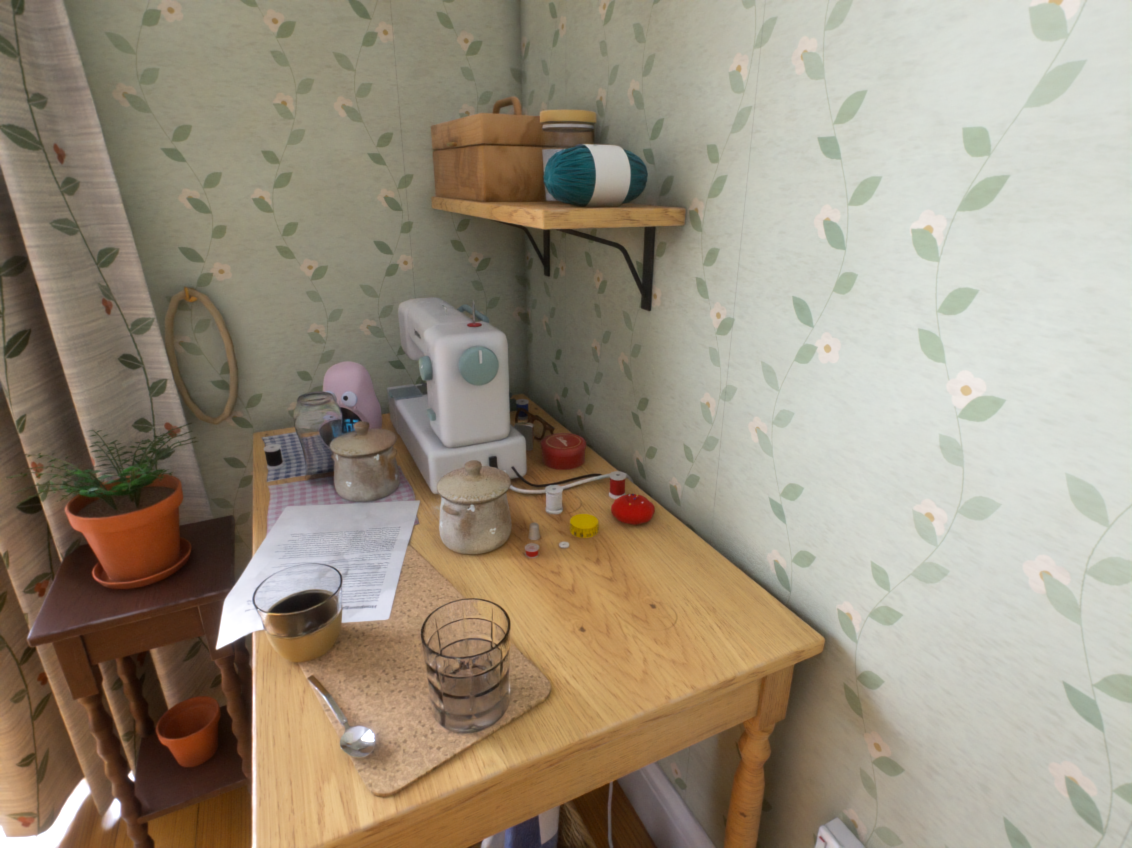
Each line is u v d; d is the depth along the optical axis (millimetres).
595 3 996
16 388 963
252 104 1110
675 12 822
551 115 895
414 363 1396
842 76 610
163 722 1152
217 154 1111
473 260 1379
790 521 770
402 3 1161
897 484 623
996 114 490
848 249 634
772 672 690
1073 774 512
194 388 1217
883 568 654
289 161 1163
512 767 557
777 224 716
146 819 1068
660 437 1015
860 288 628
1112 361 446
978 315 526
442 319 1051
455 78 1242
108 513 972
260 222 1175
